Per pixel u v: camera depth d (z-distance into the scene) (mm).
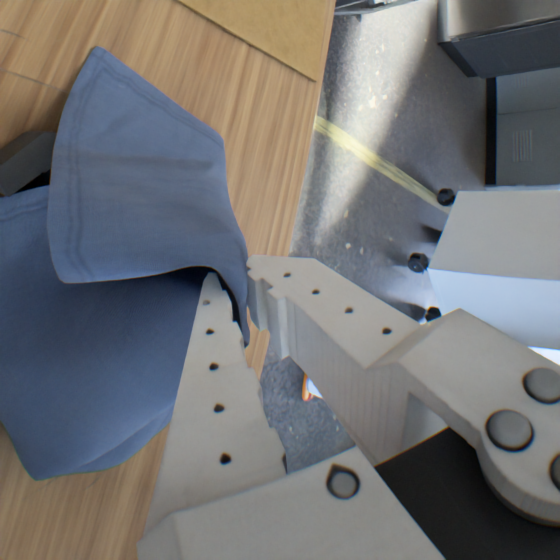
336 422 1219
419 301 1723
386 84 1818
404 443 57
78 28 179
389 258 1603
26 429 101
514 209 1658
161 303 108
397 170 1759
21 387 101
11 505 112
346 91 1590
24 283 127
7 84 154
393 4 1573
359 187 1538
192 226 104
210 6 230
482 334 58
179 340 102
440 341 59
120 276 92
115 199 106
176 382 98
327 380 78
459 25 2220
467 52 2318
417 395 53
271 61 259
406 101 1926
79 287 130
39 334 110
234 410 62
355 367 68
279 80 261
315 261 103
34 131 149
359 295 86
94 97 174
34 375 101
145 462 151
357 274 1438
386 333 75
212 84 224
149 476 150
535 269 1334
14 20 160
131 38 196
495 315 1460
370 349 70
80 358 102
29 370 102
